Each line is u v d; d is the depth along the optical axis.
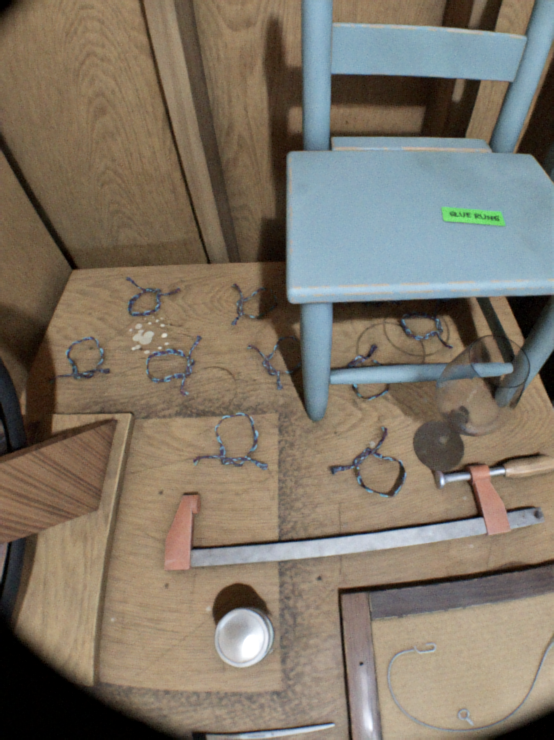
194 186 0.632
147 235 0.835
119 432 0.507
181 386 0.567
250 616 0.351
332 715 0.345
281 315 0.662
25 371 0.597
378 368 0.473
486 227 0.366
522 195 0.402
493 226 0.367
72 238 0.820
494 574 0.434
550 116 0.681
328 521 0.469
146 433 0.527
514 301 1.125
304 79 0.387
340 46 0.368
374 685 0.352
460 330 0.656
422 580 0.431
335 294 0.314
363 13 0.537
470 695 0.346
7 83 0.548
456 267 0.331
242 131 0.672
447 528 0.455
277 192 0.778
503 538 0.460
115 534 0.445
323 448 0.525
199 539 0.449
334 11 0.533
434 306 0.686
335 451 0.523
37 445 0.363
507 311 0.685
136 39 0.534
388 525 0.468
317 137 0.432
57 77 0.559
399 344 0.634
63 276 0.719
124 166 0.701
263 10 0.524
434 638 0.383
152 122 0.642
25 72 0.542
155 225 0.816
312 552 0.437
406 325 0.638
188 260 0.904
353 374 0.467
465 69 0.392
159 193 0.756
